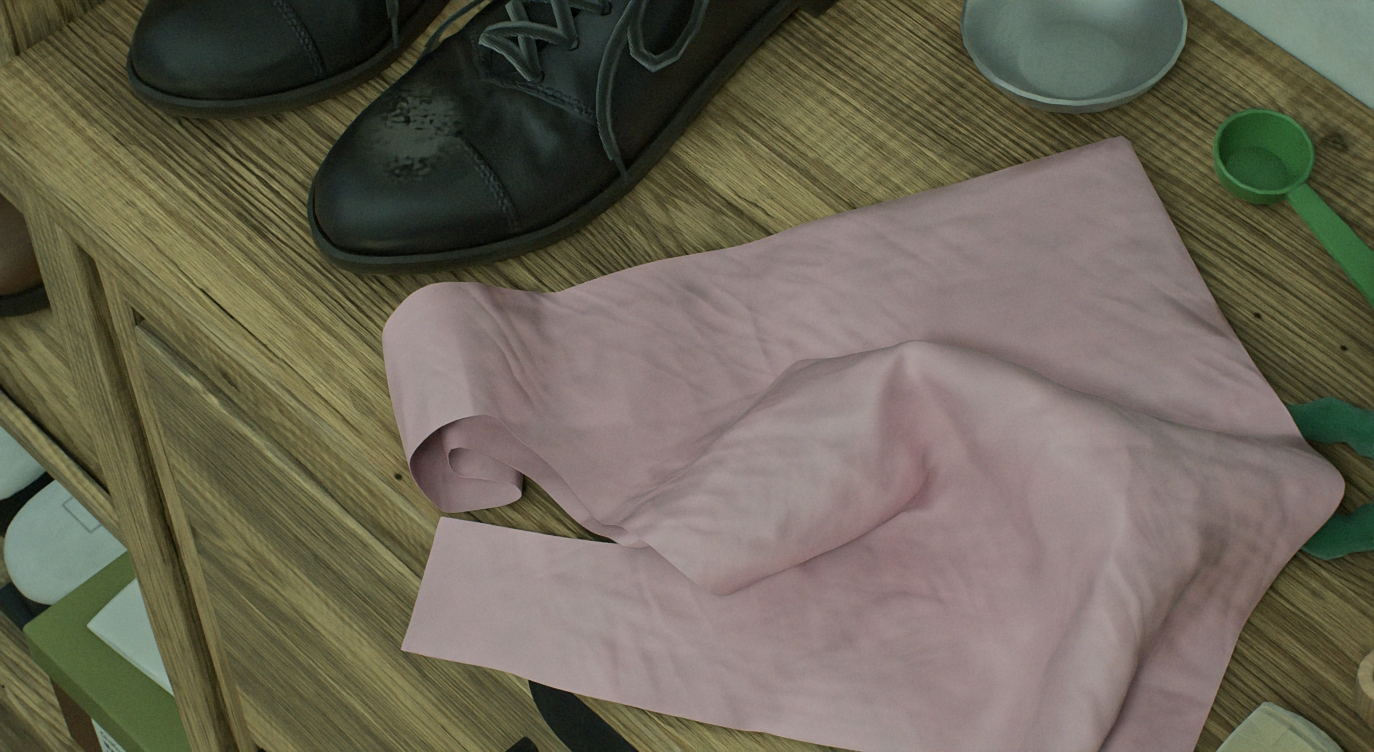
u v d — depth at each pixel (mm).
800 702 1153
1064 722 1094
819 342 1254
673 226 1299
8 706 2210
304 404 1253
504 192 1274
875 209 1291
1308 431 1211
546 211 1285
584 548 1184
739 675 1162
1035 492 1140
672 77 1303
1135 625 1100
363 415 1248
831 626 1173
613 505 1200
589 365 1232
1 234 1798
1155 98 1330
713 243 1293
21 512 2223
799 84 1344
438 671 1423
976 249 1268
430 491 1213
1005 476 1159
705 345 1255
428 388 1185
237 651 1658
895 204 1293
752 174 1314
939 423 1172
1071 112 1303
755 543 1155
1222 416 1213
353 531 1402
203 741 1823
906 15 1365
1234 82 1333
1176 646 1155
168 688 2047
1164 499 1116
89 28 1383
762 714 1154
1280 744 1114
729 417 1230
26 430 1764
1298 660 1160
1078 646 1103
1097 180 1288
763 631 1172
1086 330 1241
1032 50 1343
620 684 1163
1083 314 1244
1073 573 1126
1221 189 1298
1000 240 1272
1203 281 1260
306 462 1396
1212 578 1145
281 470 1429
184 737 2025
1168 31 1325
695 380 1245
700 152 1323
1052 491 1134
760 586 1180
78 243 1340
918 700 1144
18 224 1799
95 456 1773
